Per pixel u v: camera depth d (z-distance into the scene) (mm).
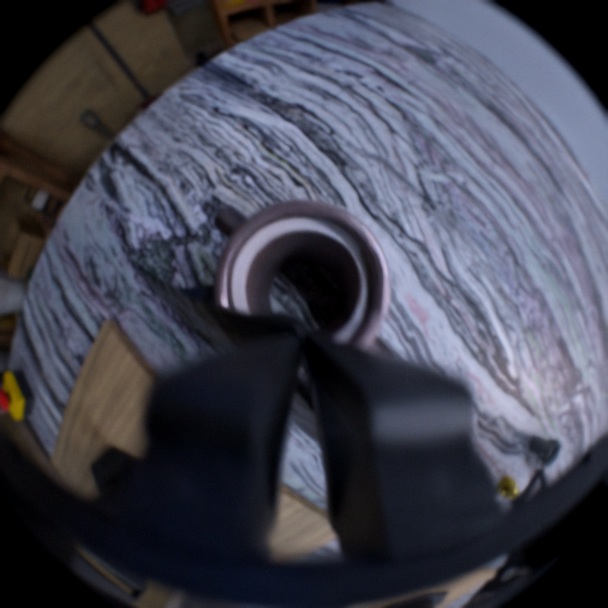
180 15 576
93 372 237
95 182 258
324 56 255
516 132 251
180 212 255
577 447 244
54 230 258
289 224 148
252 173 255
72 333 256
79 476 237
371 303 147
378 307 133
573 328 248
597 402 244
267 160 255
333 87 255
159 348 254
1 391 182
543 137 250
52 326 257
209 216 255
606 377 244
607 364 245
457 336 251
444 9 184
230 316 112
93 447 237
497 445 249
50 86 305
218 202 255
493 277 251
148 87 837
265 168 255
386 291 132
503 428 249
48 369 257
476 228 251
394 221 253
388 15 256
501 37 159
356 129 254
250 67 256
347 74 255
